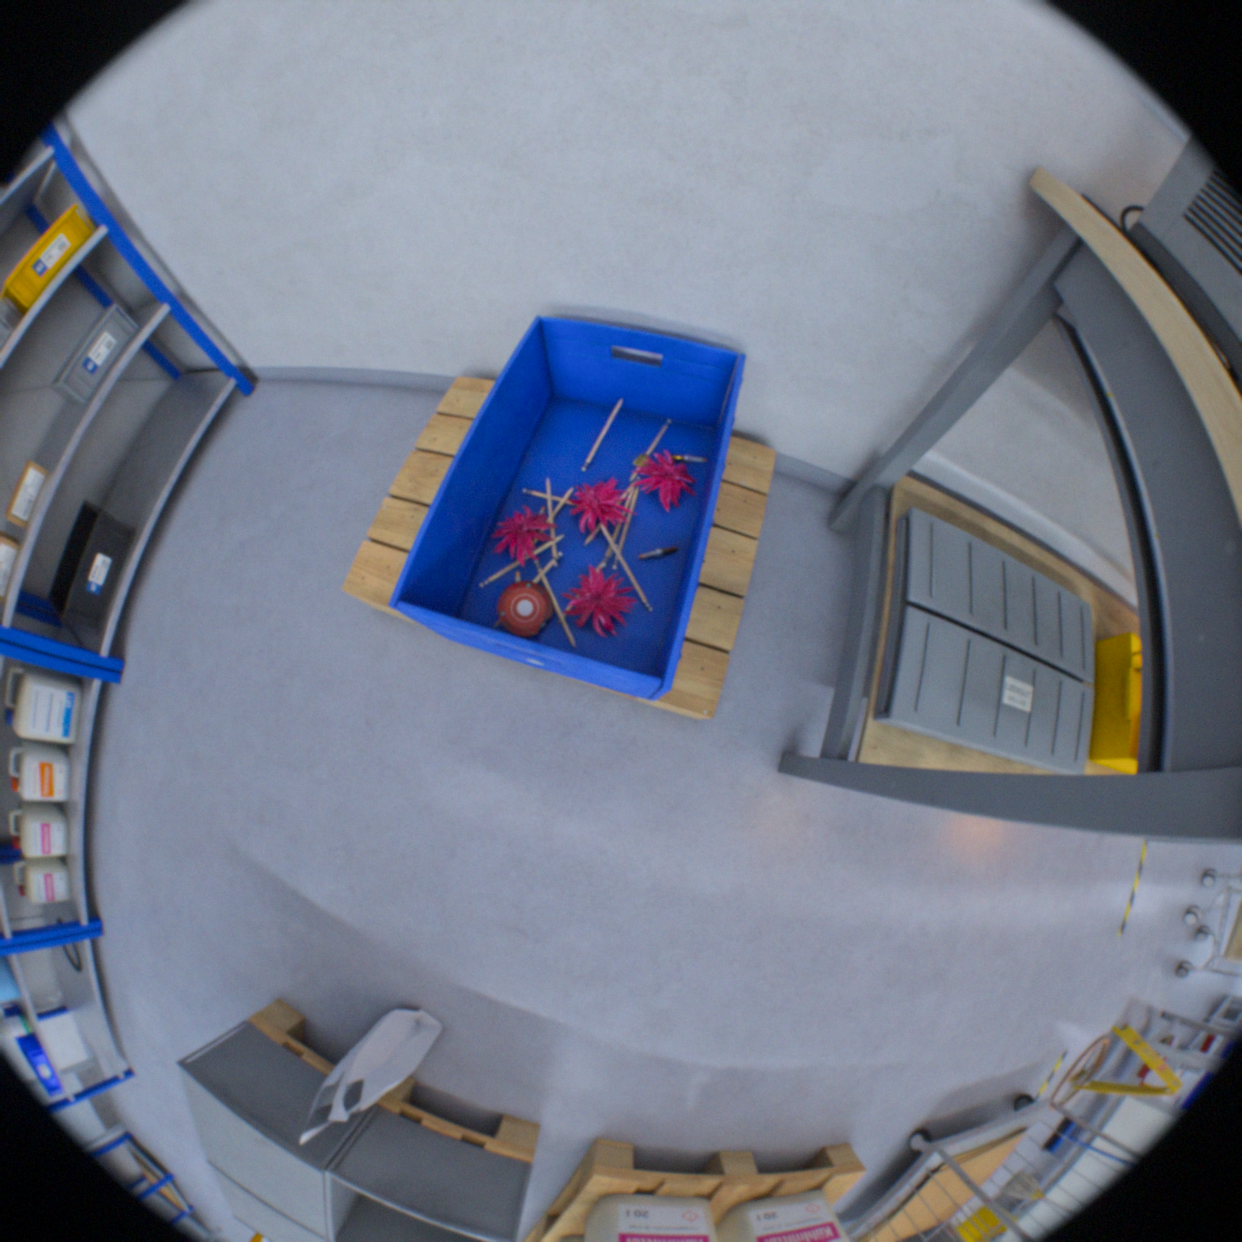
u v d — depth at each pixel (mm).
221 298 752
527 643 536
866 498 809
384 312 824
